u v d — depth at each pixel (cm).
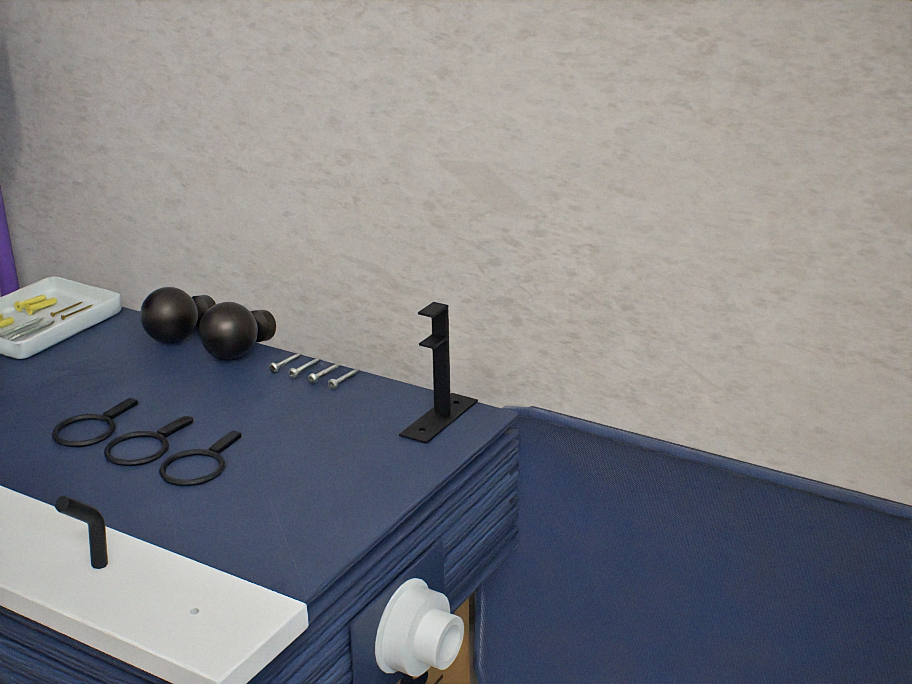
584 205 85.3
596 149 83.2
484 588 101.3
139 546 69.5
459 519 81.9
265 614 63.8
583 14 79.9
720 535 88.6
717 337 83.9
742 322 82.4
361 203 95.5
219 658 60.8
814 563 85.4
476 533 84.4
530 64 83.3
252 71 96.1
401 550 75.7
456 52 86.0
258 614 63.8
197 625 63.1
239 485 78.1
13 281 115.3
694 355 85.3
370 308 99.2
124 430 84.7
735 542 88.1
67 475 79.6
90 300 104.0
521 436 95.0
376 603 73.2
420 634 74.2
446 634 76.5
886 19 70.4
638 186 82.6
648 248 84.0
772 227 78.8
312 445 82.4
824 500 83.6
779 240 78.9
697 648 92.6
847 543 83.7
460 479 80.8
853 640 85.7
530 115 84.8
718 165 79.1
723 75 76.6
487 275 91.9
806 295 79.3
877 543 82.5
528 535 97.6
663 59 78.3
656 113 79.9
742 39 75.2
